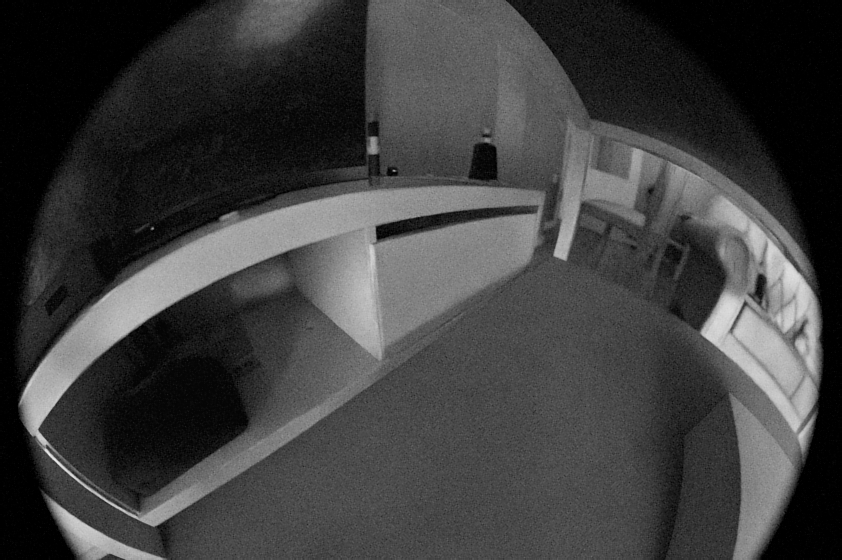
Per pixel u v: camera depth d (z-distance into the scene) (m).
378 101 0.518
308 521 0.178
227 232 0.164
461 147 0.859
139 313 0.121
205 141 0.214
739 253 0.274
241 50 0.117
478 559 0.156
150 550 0.072
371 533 0.176
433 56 0.479
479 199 0.401
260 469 0.213
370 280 0.340
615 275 1.331
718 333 0.462
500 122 0.891
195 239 0.149
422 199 0.312
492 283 0.619
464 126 0.796
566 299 0.510
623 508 0.165
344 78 0.303
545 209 1.466
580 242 1.931
